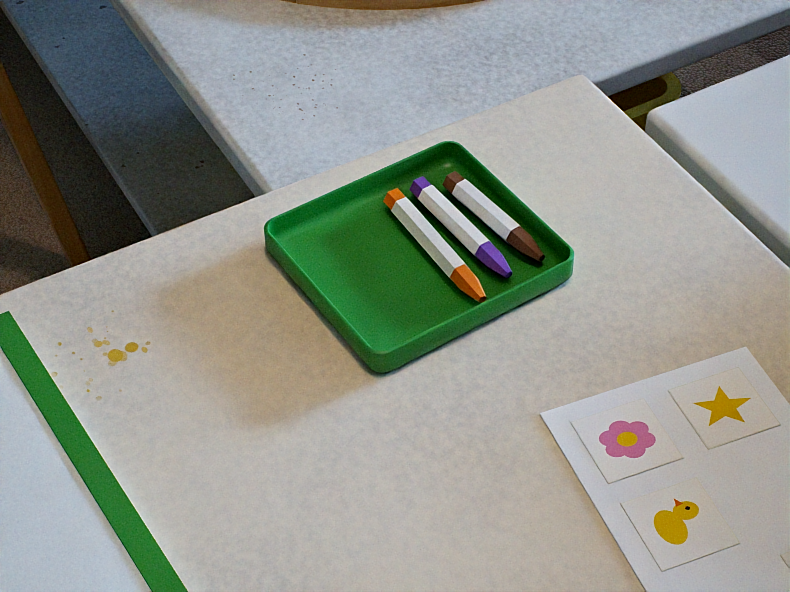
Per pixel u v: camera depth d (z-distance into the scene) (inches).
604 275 28.51
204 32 37.83
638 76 37.20
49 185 50.54
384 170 29.71
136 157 51.93
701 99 33.95
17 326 27.39
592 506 24.84
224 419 26.19
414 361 27.07
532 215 28.78
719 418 25.99
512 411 26.25
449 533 24.50
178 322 27.78
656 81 46.77
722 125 33.32
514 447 25.70
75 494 24.82
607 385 26.63
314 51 37.24
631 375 26.79
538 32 37.69
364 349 26.59
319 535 24.50
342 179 30.45
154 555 23.94
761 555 24.09
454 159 30.49
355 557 24.20
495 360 27.06
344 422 26.11
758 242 29.10
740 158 32.55
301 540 24.43
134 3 38.71
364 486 25.17
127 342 27.45
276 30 37.86
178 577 23.66
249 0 38.75
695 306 27.93
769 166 32.37
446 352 27.21
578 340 27.38
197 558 24.22
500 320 27.74
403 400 26.44
